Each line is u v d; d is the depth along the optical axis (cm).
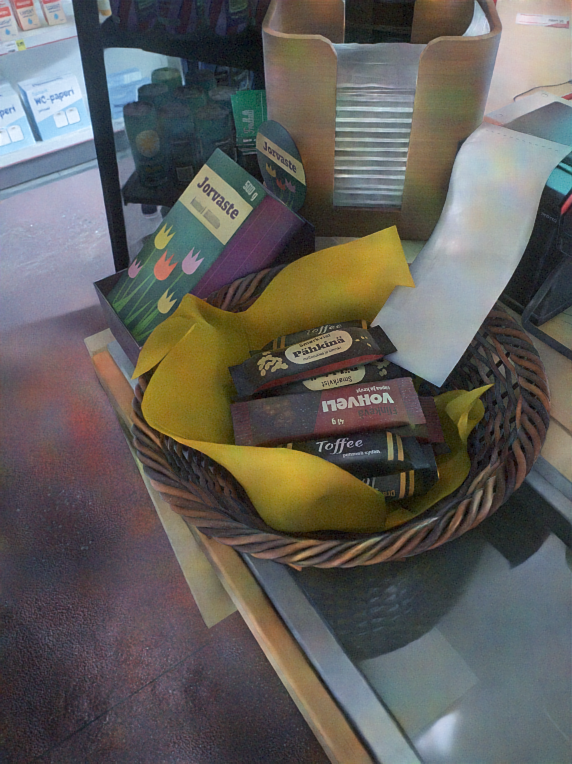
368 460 38.5
